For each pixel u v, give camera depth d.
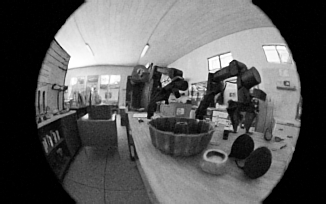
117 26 1.655
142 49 3.572
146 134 0.460
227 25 1.371
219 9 0.868
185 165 0.223
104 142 1.058
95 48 2.475
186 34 2.406
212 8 0.929
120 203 0.374
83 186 0.300
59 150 0.348
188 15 1.441
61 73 0.625
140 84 2.146
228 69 0.316
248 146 0.169
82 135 0.845
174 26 2.022
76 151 0.852
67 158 0.470
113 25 1.535
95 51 2.727
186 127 0.330
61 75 0.644
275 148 0.129
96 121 1.001
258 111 1.360
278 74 0.666
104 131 1.062
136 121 0.716
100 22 1.118
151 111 0.780
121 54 3.782
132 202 0.450
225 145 0.322
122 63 5.049
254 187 0.054
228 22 1.222
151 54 4.168
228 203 0.055
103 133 1.053
